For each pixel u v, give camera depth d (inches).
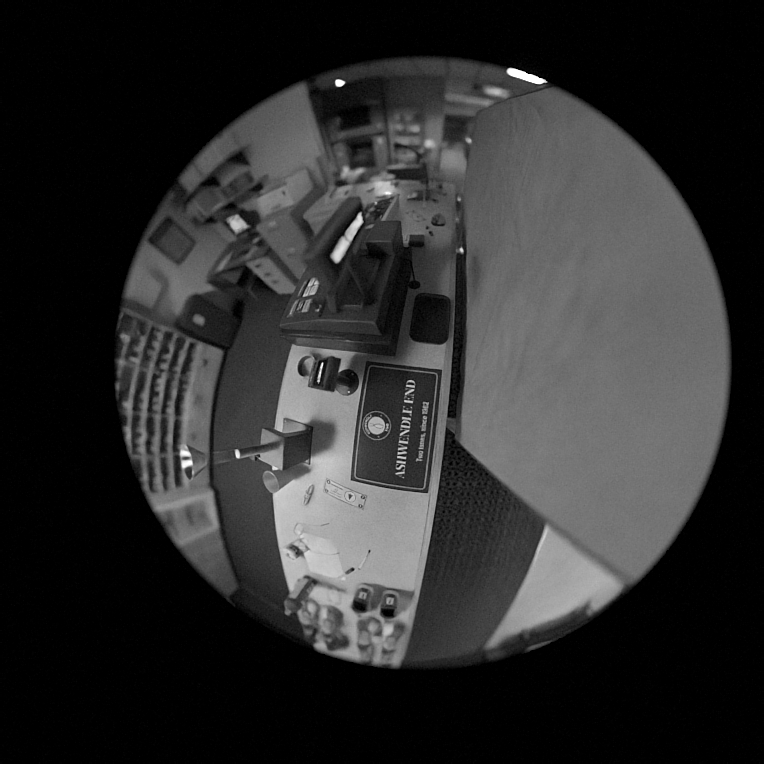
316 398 19.19
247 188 21.46
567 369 5.27
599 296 3.78
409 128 74.18
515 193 8.33
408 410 19.02
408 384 19.83
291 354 20.71
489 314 15.69
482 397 14.74
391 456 17.54
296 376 19.87
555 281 6.00
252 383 55.45
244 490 41.01
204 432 40.39
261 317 64.68
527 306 8.62
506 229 10.86
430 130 76.18
